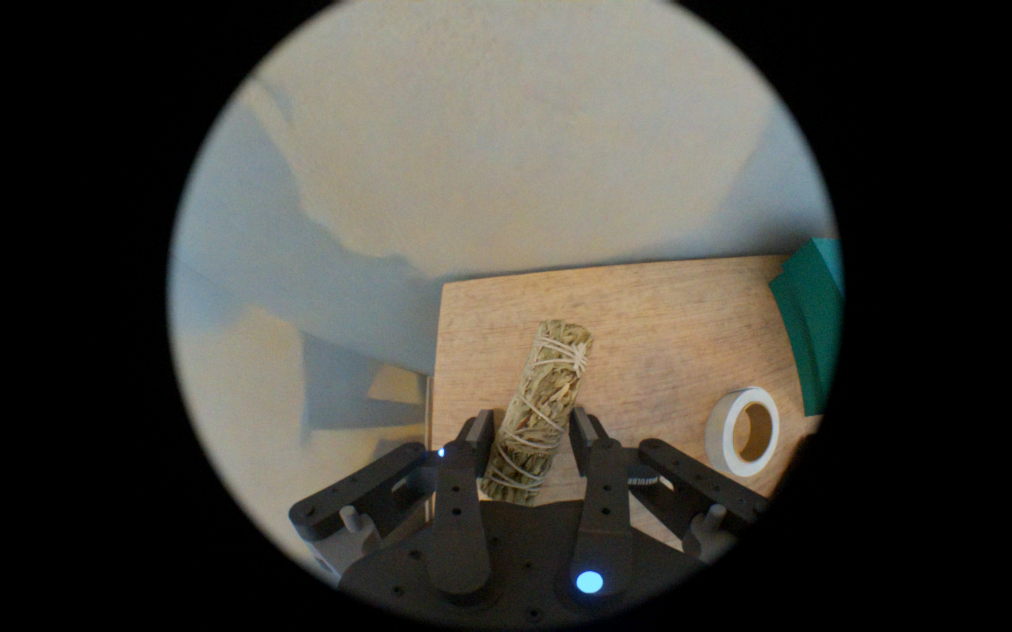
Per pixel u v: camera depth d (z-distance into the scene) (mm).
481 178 107
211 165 52
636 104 66
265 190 85
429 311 258
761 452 64
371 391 525
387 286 203
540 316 158
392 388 619
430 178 105
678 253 160
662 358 127
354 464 388
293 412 281
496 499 81
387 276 187
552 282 168
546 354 112
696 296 140
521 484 85
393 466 61
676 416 108
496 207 125
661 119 70
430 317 275
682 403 111
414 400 727
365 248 150
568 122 79
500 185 111
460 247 157
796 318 92
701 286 143
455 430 131
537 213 130
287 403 274
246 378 205
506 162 99
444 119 77
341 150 80
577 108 73
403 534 435
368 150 84
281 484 194
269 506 148
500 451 95
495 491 84
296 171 83
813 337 71
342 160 86
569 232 145
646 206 120
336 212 116
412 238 145
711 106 55
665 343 131
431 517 591
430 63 54
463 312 170
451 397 141
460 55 53
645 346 134
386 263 169
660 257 167
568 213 129
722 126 62
